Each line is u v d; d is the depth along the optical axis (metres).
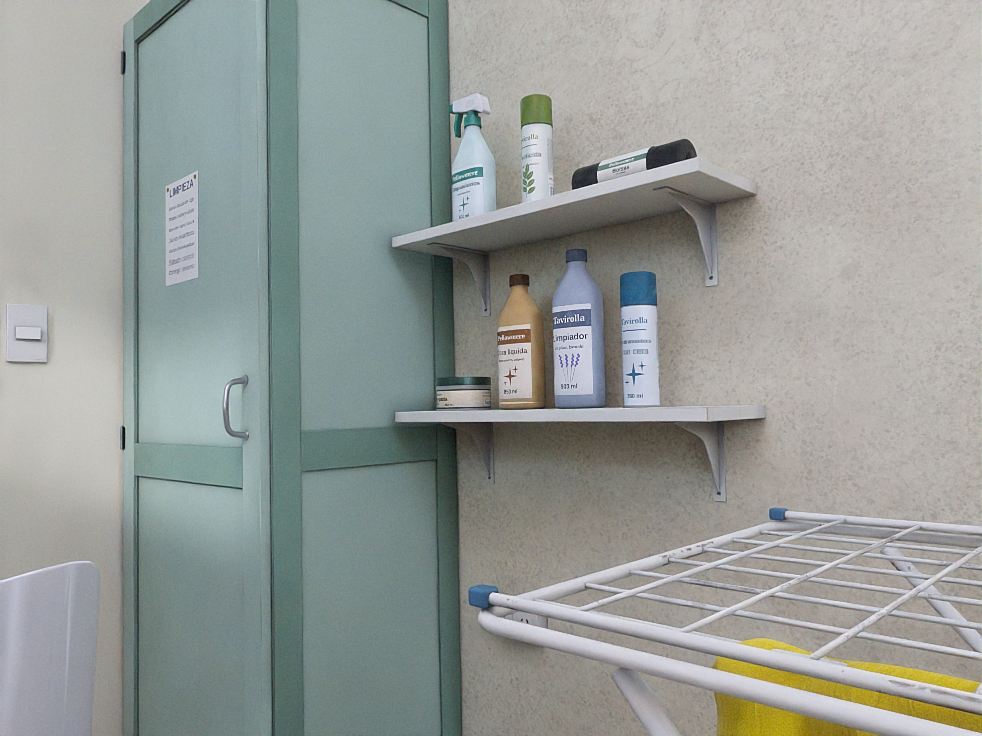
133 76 1.705
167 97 1.599
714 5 1.226
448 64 1.653
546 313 1.455
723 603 1.195
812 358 1.108
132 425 1.670
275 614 1.292
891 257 1.037
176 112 1.567
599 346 1.256
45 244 1.633
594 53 1.389
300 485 1.339
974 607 0.962
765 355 1.156
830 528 0.867
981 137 0.967
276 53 1.348
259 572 1.287
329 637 1.372
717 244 1.214
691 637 0.428
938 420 0.994
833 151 1.093
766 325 1.156
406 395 1.529
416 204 1.573
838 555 1.077
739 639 1.176
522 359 1.337
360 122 1.480
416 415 1.434
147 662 1.613
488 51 1.577
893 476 1.030
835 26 1.094
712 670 0.407
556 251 1.441
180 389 1.529
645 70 1.313
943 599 0.562
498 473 1.534
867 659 1.048
